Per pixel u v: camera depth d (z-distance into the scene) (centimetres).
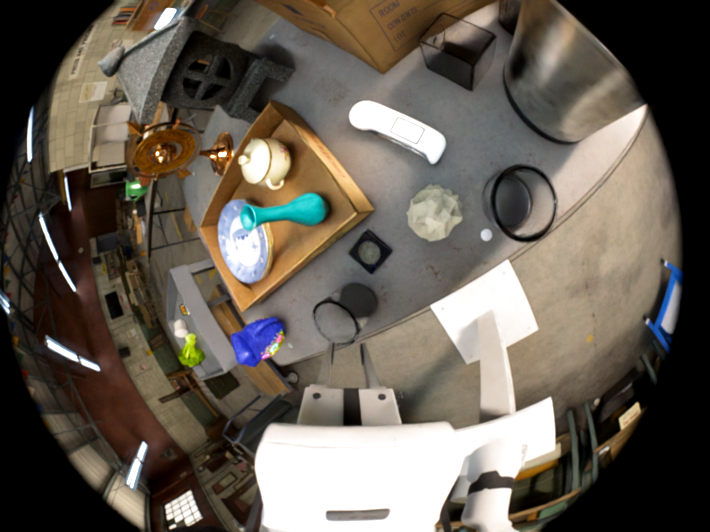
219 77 22.8
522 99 13.9
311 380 176.6
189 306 63.3
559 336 68.5
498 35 12.9
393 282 34.1
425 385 118.9
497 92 18.0
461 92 20.8
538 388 76.8
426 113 24.5
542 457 47.2
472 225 25.9
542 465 44.0
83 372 265.4
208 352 82.6
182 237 248.6
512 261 79.6
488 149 21.8
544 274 71.1
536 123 15.0
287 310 48.9
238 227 46.4
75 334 309.4
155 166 35.5
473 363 99.4
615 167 31.1
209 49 17.3
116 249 644.9
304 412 11.5
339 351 147.4
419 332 112.8
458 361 104.1
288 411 174.9
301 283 44.2
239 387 297.5
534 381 78.5
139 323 608.2
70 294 350.4
